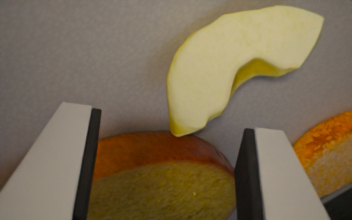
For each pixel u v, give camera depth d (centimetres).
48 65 30.2
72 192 13.5
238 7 32.6
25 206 13.0
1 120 31.5
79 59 30.7
